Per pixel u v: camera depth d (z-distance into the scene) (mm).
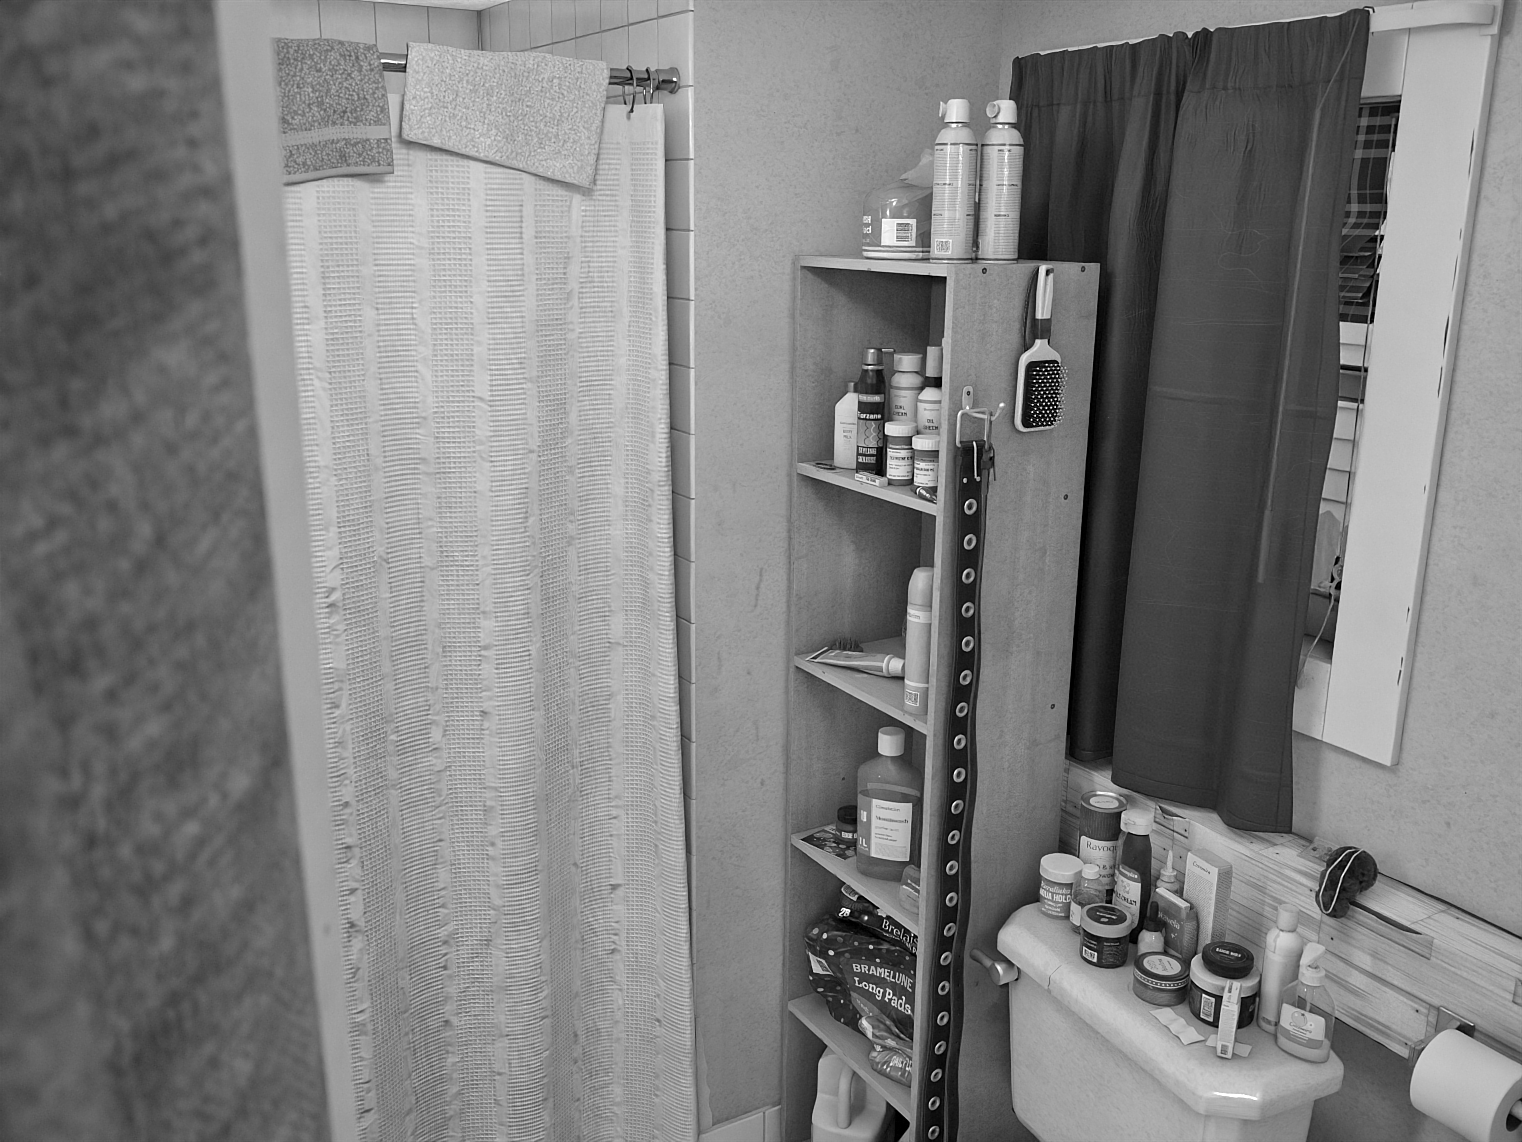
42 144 338
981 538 1946
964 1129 2311
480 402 2080
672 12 2113
